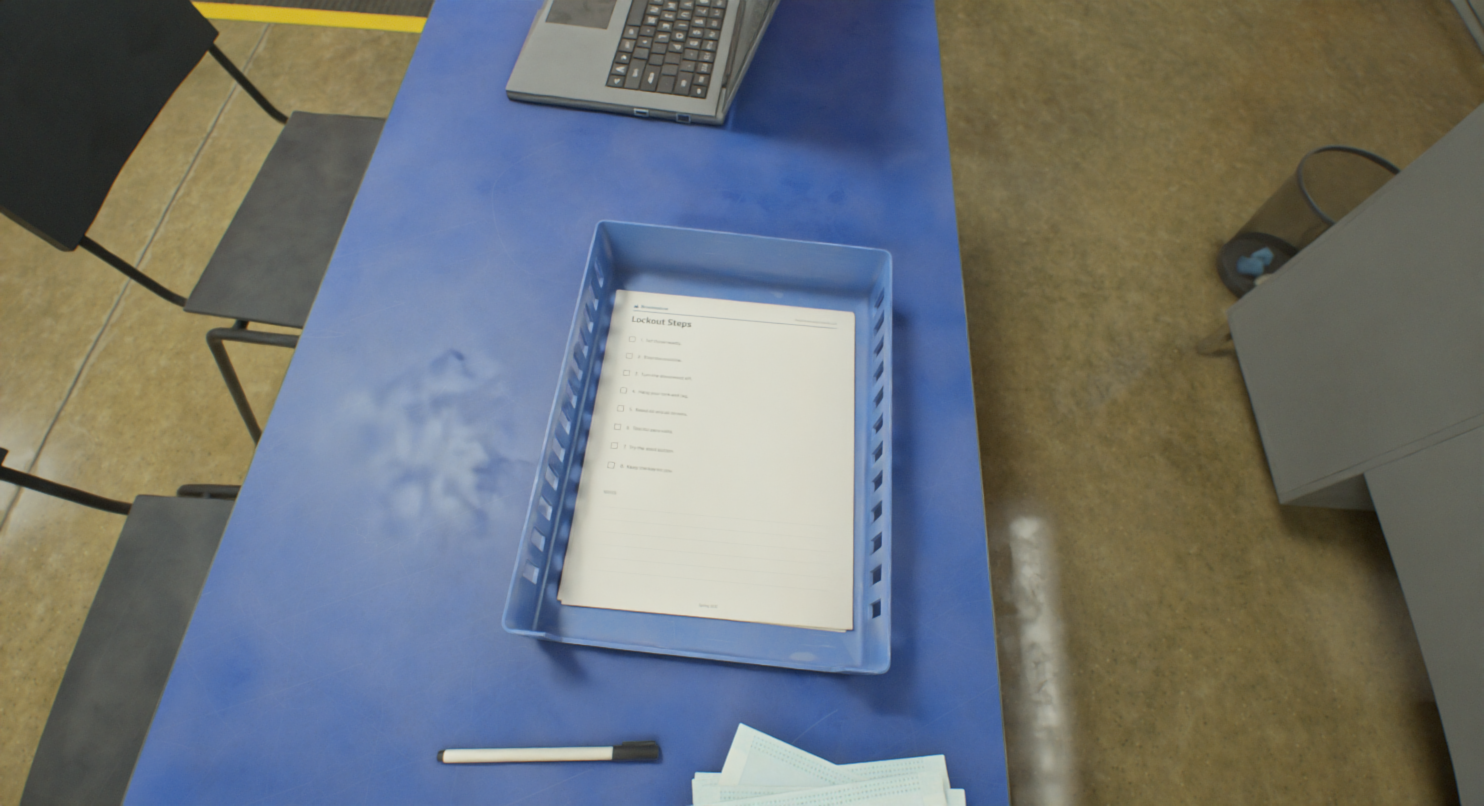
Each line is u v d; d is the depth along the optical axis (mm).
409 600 510
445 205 671
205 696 477
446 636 501
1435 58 2006
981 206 1674
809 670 501
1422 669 1240
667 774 468
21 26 774
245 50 1812
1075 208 1684
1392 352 1044
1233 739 1179
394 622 503
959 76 1873
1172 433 1429
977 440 585
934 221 686
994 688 500
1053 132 1795
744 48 677
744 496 548
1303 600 1288
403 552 525
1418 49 2019
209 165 1638
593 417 573
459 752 462
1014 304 1553
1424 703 1214
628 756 464
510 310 622
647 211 677
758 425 575
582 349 608
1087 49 1944
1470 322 929
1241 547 1328
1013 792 1132
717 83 738
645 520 536
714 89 734
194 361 1412
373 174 685
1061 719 1183
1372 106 1895
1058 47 1943
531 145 709
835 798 446
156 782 453
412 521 536
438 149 702
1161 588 1288
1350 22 2056
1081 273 1599
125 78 892
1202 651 1241
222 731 468
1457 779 886
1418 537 981
